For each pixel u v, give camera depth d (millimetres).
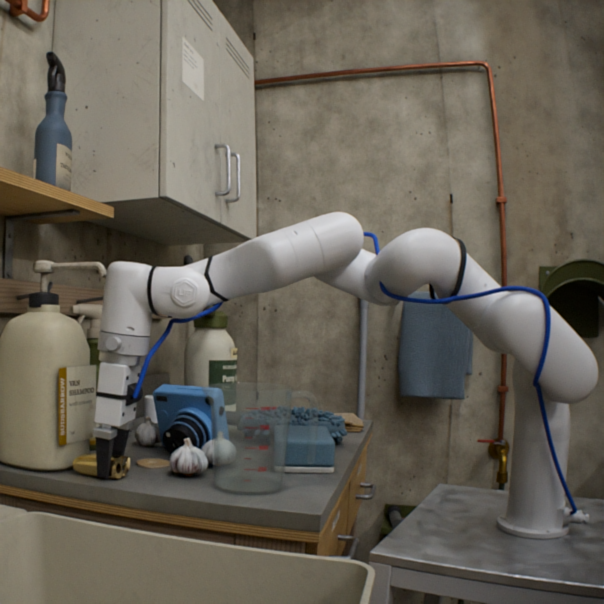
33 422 898
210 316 1432
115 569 759
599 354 1443
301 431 992
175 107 1081
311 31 1817
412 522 926
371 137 1739
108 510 823
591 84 1440
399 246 831
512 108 1550
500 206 1549
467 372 1570
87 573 776
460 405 1618
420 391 1578
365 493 1731
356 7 1751
